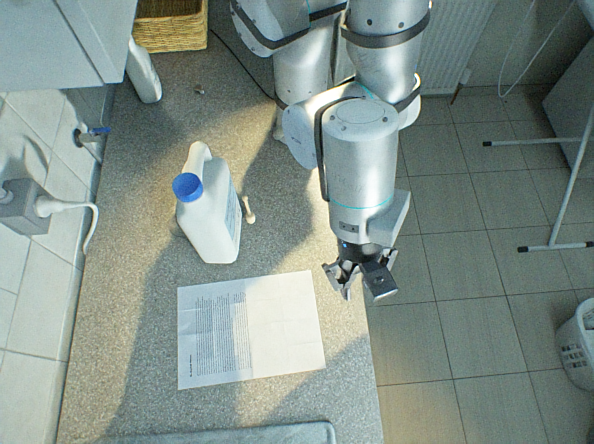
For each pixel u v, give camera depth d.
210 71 1.140
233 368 0.788
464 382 1.627
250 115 1.071
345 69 1.939
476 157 2.124
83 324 0.821
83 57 0.355
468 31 1.782
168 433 0.734
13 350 0.663
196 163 0.669
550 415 1.576
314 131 0.531
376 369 1.646
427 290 1.797
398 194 0.592
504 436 1.541
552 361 1.667
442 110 2.263
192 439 0.730
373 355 1.671
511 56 2.068
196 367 0.788
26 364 0.692
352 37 0.513
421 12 0.483
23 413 0.673
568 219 1.967
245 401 0.763
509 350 1.686
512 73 2.182
